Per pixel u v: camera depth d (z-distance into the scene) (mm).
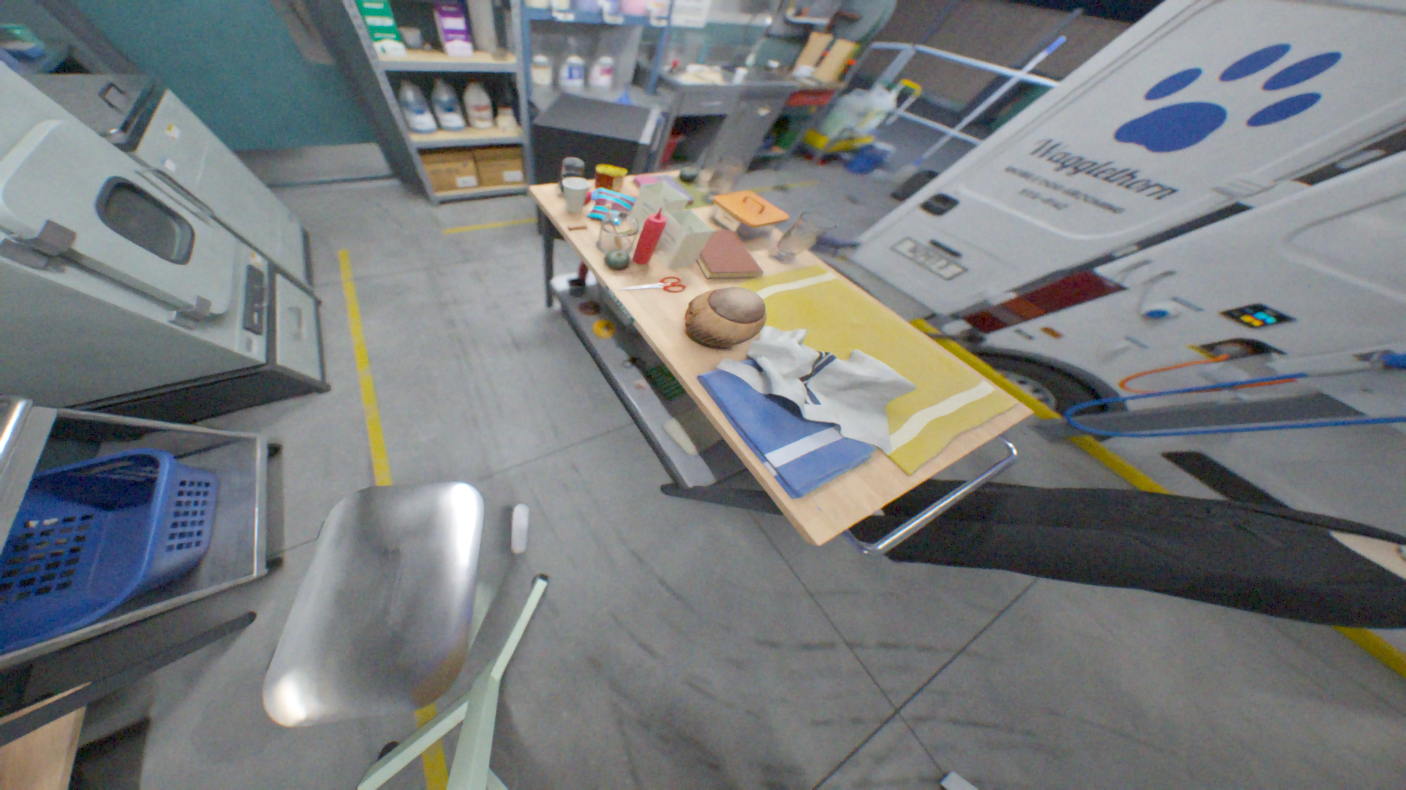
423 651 526
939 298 2065
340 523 622
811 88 2420
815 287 904
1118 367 1552
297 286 1517
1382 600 437
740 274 883
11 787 599
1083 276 1530
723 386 650
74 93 1027
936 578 1184
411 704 494
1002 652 1070
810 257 998
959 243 1872
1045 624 1130
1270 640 1169
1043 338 1725
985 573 1210
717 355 723
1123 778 922
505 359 1576
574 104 1703
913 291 2164
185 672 869
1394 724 1057
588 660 961
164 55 1558
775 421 615
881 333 815
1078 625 1138
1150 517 609
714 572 1127
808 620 1071
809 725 924
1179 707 1029
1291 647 1162
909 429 651
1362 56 964
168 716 822
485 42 1714
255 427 1269
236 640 914
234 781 773
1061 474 1495
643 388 1216
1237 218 1192
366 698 492
